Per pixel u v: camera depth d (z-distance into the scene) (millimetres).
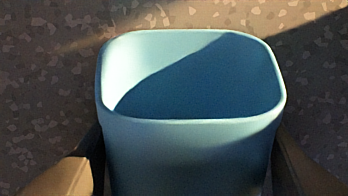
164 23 266
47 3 260
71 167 215
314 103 285
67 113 281
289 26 269
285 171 220
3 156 289
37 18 262
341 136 293
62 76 274
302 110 286
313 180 205
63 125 284
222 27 268
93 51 270
